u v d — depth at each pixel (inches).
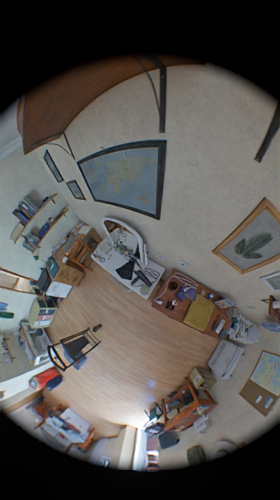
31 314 34.04
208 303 30.08
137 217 24.52
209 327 26.31
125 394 26.88
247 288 17.06
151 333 55.16
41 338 33.23
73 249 48.14
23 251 26.76
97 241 88.14
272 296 9.70
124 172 12.62
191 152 5.53
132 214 24.46
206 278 29.30
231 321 27.06
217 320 25.97
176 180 10.41
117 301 65.54
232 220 9.75
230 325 26.03
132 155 8.79
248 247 10.22
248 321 24.80
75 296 66.26
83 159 10.64
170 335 53.71
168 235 23.85
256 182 3.32
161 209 17.62
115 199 21.57
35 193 19.76
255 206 5.43
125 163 10.63
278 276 6.72
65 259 48.73
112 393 26.13
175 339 52.00
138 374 38.97
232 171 4.59
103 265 45.64
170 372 38.82
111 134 5.42
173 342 51.06
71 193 30.20
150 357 46.42
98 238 71.88
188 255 25.68
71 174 17.36
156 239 28.94
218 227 12.69
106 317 60.18
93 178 16.69
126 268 44.07
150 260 45.91
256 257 9.83
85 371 35.26
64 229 54.32
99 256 47.28
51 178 23.10
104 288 69.71
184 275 35.93
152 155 7.93
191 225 16.57
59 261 48.46
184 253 26.14
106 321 58.83
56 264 46.83
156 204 16.59
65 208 41.57
